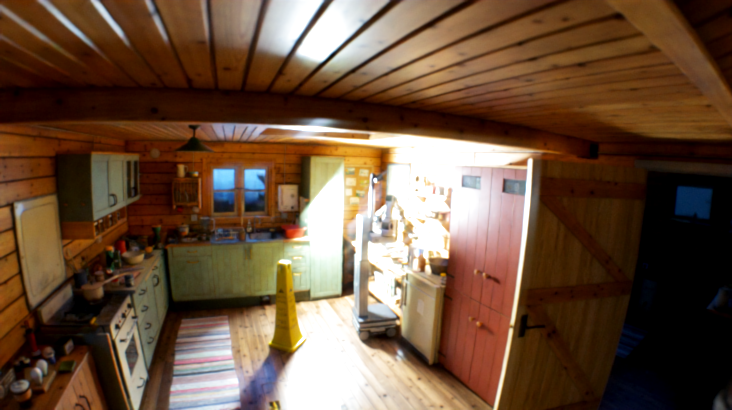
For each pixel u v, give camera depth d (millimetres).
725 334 1841
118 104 865
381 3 438
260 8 458
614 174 1718
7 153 1197
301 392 2433
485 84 883
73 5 330
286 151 4504
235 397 2244
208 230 4101
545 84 808
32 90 711
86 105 813
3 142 1153
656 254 3910
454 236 2705
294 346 3073
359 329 3357
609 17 391
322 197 4229
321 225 4263
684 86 604
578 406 1883
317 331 3507
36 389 935
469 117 1510
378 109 1295
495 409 1838
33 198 1469
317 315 3907
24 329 1241
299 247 4111
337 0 430
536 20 445
